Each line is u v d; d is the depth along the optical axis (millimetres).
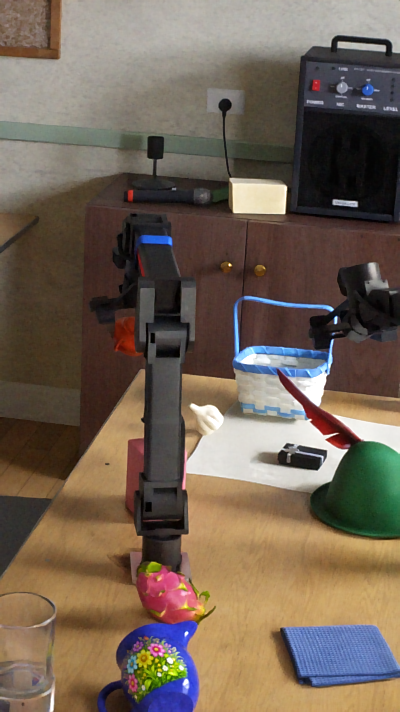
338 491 2408
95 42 4196
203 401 2912
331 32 4052
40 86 4273
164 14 4129
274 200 3863
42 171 4361
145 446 2178
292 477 2573
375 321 2336
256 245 3816
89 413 4076
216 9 4095
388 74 3707
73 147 4316
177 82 4188
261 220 3811
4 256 4477
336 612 2121
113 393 4040
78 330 4511
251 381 2795
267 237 3802
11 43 4232
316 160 3817
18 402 4618
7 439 4473
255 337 3902
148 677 1781
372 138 3775
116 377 4022
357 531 2373
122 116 4255
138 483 2364
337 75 3734
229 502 2466
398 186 3794
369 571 2249
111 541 2306
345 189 3837
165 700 1771
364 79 3723
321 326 2476
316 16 4045
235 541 2327
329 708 1876
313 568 2250
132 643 1847
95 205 3883
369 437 2768
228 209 3903
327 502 2444
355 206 3834
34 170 4365
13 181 4390
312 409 2412
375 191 3818
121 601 2123
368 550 2317
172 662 1795
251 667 1965
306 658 1977
